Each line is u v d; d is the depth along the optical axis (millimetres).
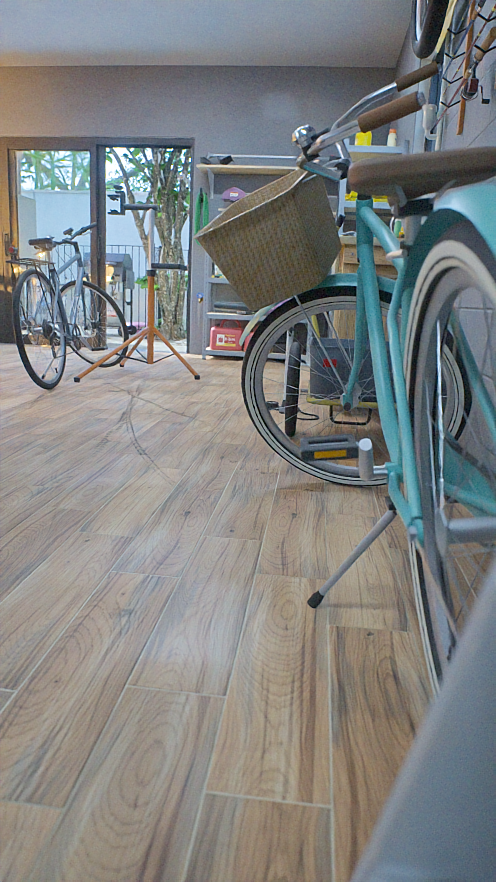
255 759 768
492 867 277
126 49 5117
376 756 782
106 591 1186
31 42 5026
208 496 1780
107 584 1215
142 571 1280
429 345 817
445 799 270
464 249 535
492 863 277
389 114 1023
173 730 813
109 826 658
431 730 274
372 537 1089
